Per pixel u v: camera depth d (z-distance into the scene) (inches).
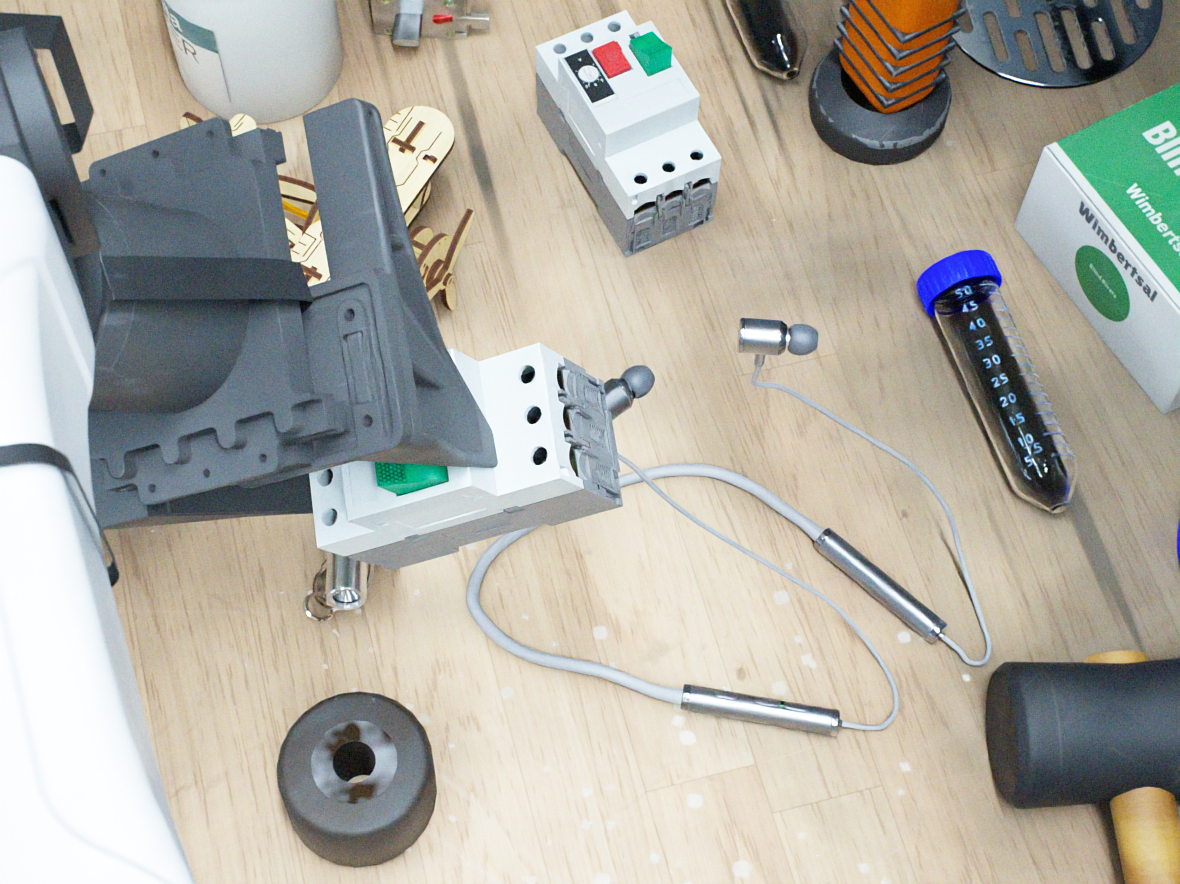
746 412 33.54
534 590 31.99
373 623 31.69
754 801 30.44
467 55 36.92
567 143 35.28
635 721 30.99
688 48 37.06
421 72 36.73
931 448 33.27
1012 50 36.98
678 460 33.10
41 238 14.71
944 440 33.35
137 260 19.70
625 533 32.47
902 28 33.08
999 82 36.77
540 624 31.72
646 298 34.56
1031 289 34.73
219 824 30.17
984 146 36.11
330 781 28.85
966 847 30.17
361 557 26.08
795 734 30.94
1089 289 33.90
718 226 35.26
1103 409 33.66
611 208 34.43
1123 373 33.98
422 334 23.26
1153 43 37.19
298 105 35.94
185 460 21.86
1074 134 33.34
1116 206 32.69
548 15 37.37
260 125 36.12
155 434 21.89
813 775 30.64
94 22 37.11
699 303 34.52
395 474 23.80
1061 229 33.86
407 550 26.09
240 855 29.96
